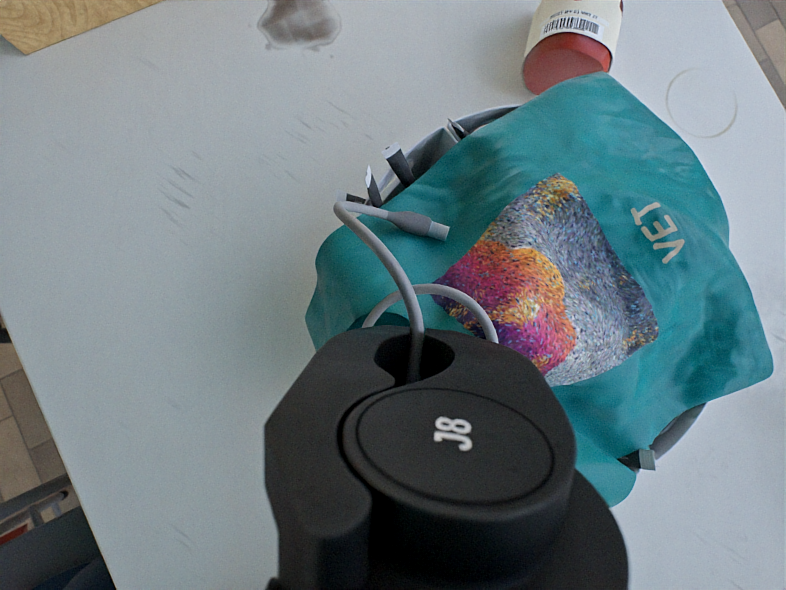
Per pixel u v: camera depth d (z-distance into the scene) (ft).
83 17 1.179
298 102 1.235
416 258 0.817
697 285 0.815
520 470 0.222
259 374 1.153
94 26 1.217
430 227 0.823
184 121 1.213
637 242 0.797
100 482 1.106
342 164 1.223
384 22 1.274
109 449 1.115
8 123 1.187
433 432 0.253
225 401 1.142
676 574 1.156
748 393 1.216
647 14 1.320
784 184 1.286
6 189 1.169
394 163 0.854
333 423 0.255
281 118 1.228
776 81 4.021
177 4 1.247
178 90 1.221
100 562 1.851
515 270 0.733
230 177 1.203
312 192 1.211
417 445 0.238
